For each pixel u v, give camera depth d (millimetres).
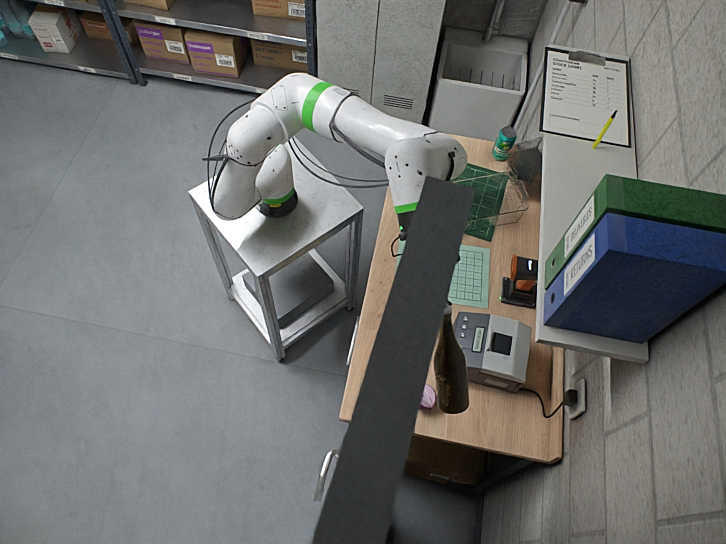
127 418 2392
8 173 2998
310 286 2452
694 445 898
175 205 2937
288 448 2356
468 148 2022
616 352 1094
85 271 2728
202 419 2402
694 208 898
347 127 1281
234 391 2466
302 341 2592
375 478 358
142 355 2531
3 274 2703
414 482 2309
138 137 3153
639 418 1092
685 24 1222
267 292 1933
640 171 1310
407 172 1071
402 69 2813
